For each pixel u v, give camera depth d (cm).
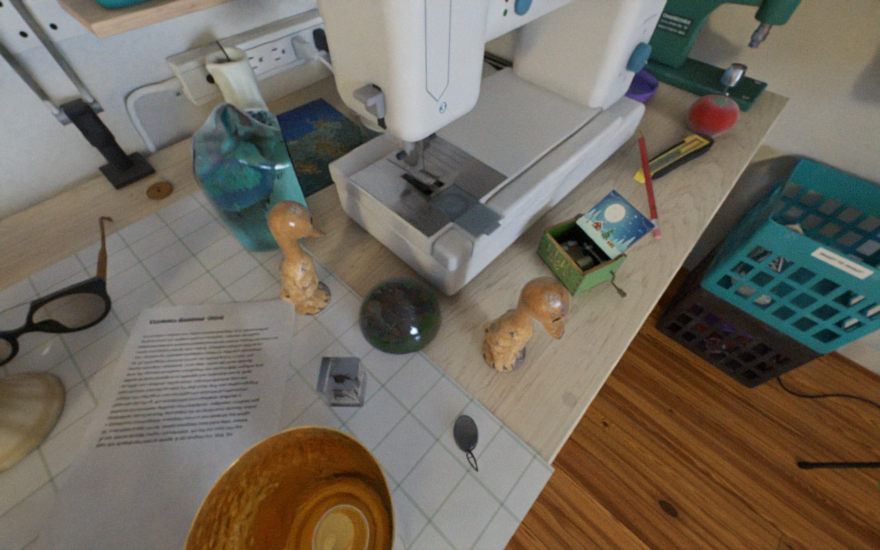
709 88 58.7
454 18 21.3
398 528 24.2
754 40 54.4
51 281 36.8
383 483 16.8
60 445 28.1
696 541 95.1
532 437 29.0
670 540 95.1
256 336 33.6
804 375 121.9
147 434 28.6
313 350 32.9
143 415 29.4
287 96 58.1
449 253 30.6
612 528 96.4
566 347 33.6
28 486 26.5
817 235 108.1
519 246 40.6
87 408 29.7
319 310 35.0
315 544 20.5
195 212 42.7
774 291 100.2
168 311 35.0
